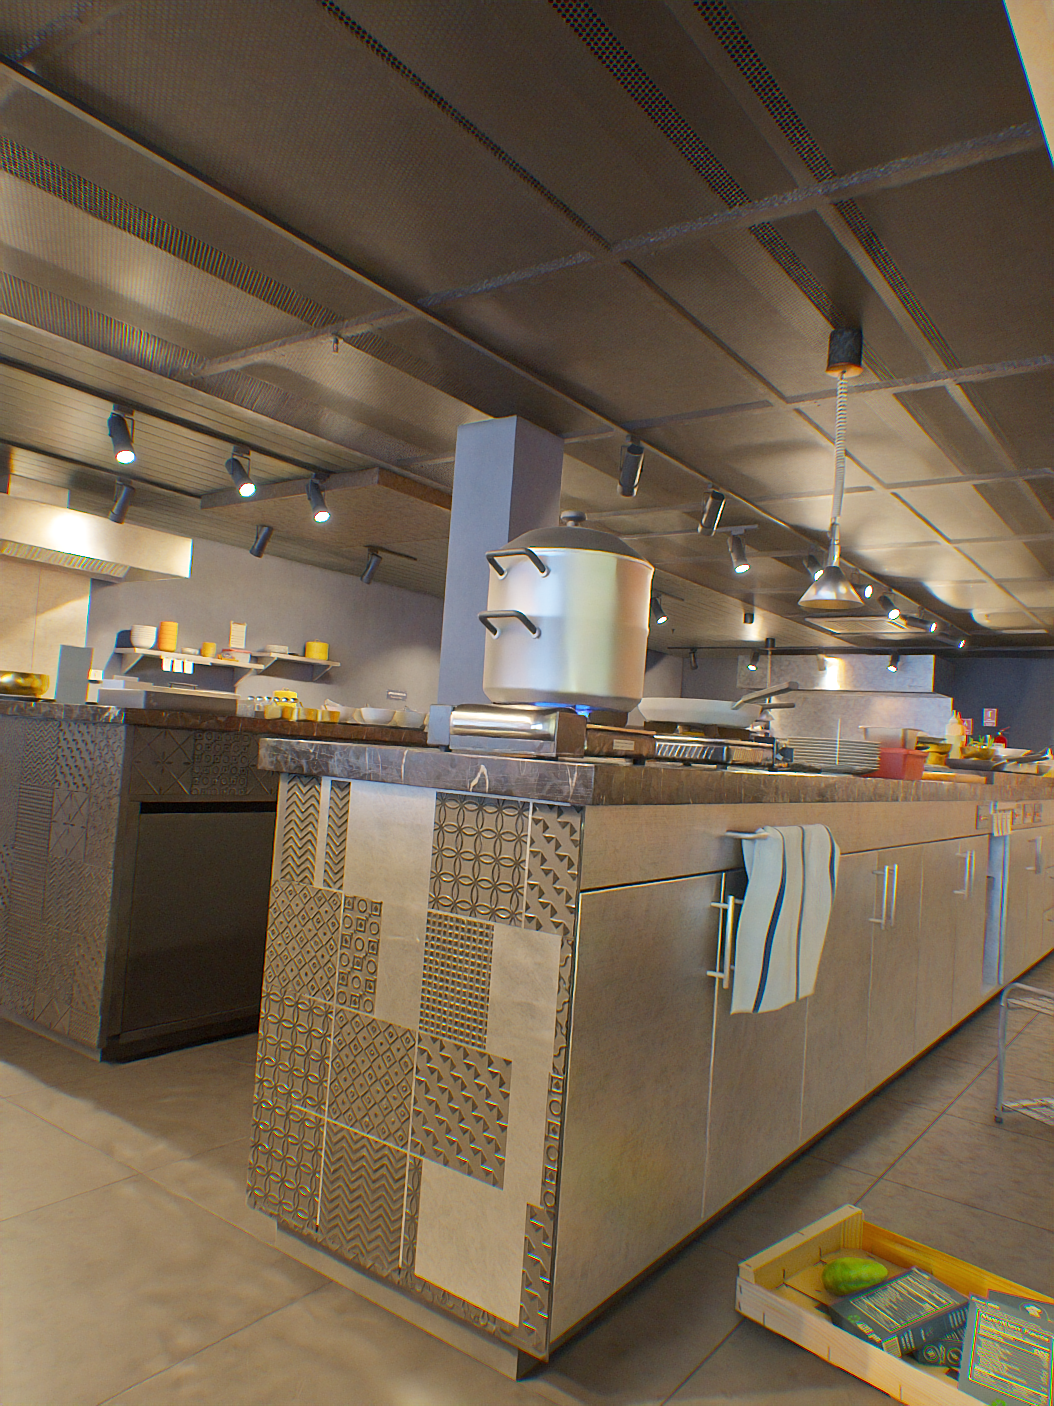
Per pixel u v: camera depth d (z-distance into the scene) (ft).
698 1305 5.722
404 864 5.503
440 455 17.606
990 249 10.302
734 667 47.611
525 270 10.590
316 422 15.953
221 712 9.986
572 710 5.255
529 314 12.622
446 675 15.338
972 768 12.400
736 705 6.903
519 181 8.748
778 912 6.194
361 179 9.824
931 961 10.399
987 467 15.822
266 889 10.301
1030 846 15.009
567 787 4.778
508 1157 4.934
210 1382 4.754
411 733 11.903
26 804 9.879
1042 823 15.834
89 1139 7.387
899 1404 4.953
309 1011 5.865
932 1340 5.261
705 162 8.837
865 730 9.854
